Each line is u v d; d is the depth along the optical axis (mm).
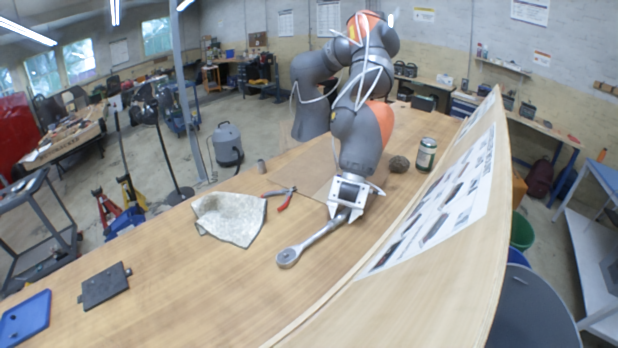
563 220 1361
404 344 115
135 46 5860
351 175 560
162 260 463
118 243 484
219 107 4638
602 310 387
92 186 2208
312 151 910
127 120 4735
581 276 668
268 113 4076
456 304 111
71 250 1078
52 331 206
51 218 1568
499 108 483
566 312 324
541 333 385
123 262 432
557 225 1335
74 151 2542
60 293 289
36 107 3451
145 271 425
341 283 394
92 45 4552
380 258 409
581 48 1049
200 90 6548
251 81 4534
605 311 369
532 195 1772
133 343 261
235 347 306
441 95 2869
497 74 2084
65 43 3733
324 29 3812
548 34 1299
